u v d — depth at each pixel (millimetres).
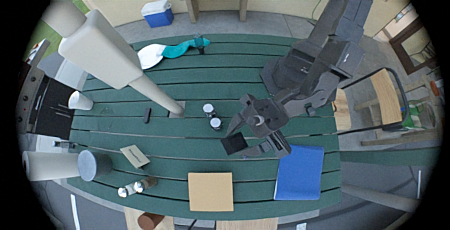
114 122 405
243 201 349
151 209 319
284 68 381
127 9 1408
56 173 221
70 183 312
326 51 165
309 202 331
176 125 407
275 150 222
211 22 1582
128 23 1666
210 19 1606
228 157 380
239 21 1593
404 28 1249
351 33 132
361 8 111
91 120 405
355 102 1241
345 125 697
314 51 294
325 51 167
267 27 1564
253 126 154
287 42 526
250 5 1597
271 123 144
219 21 1589
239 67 485
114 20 1534
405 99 352
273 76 442
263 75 455
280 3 1513
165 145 387
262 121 137
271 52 503
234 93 443
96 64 117
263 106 156
